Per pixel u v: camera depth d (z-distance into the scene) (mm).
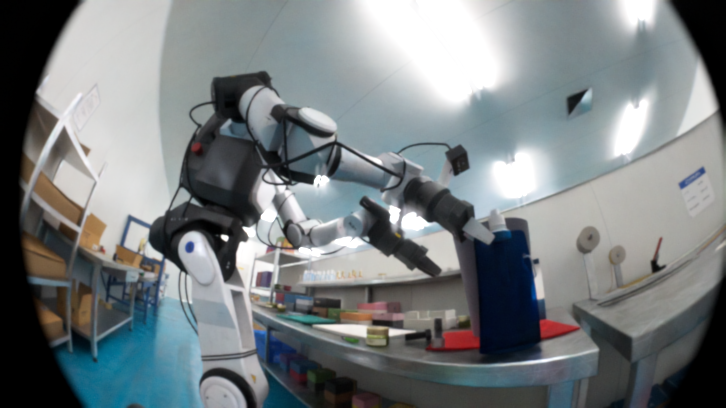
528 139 2286
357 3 1136
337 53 1535
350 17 1242
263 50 1421
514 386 171
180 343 1367
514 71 1509
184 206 408
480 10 1076
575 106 1650
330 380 966
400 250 523
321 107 2078
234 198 437
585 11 670
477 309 426
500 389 622
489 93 1796
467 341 377
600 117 1627
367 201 575
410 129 2352
